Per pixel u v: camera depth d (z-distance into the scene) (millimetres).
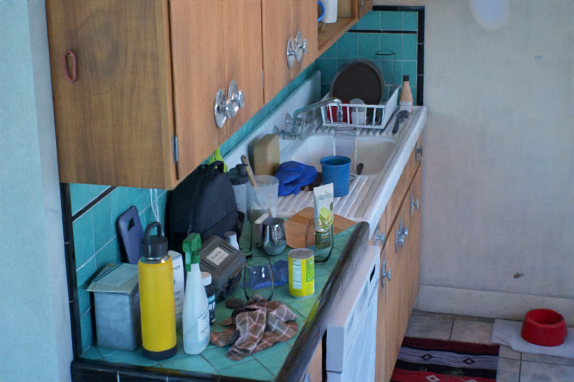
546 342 4611
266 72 2987
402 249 4296
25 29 2215
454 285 4963
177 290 2633
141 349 2550
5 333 2438
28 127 2275
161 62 2230
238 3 2690
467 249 4897
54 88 2322
